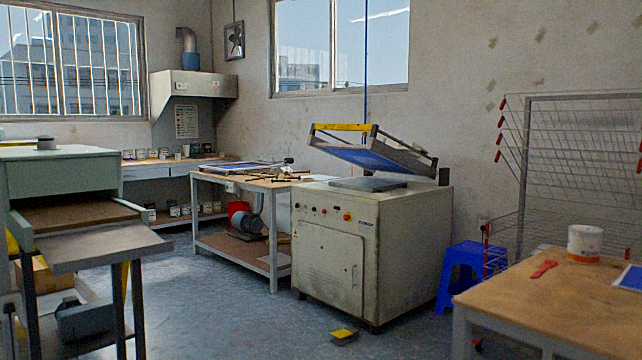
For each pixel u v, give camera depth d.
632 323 1.127
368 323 2.566
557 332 1.080
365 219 2.506
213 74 4.963
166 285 3.359
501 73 2.850
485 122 2.962
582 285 1.383
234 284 3.379
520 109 2.781
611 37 2.384
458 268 3.220
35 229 1.703
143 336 2.174
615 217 2.448
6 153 2.102
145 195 5.166
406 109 3.433
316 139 2.937
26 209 2.061
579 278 1.443
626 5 2.321
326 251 2.760
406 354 2.378
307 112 4.316
